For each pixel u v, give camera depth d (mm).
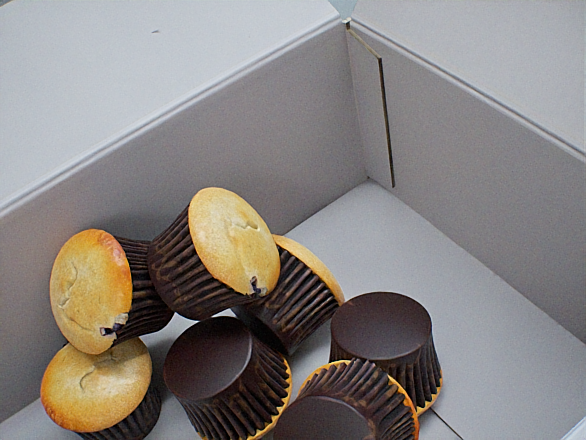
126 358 454
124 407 439
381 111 521
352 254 551
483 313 496
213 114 472
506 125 415
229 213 425
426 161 513
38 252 447
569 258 431
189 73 462
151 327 452
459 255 533
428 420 454
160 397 497
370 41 488
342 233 567
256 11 486
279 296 464
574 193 395
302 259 465
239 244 419
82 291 425
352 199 589
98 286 419
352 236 563
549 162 399
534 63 394
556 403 442
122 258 421
